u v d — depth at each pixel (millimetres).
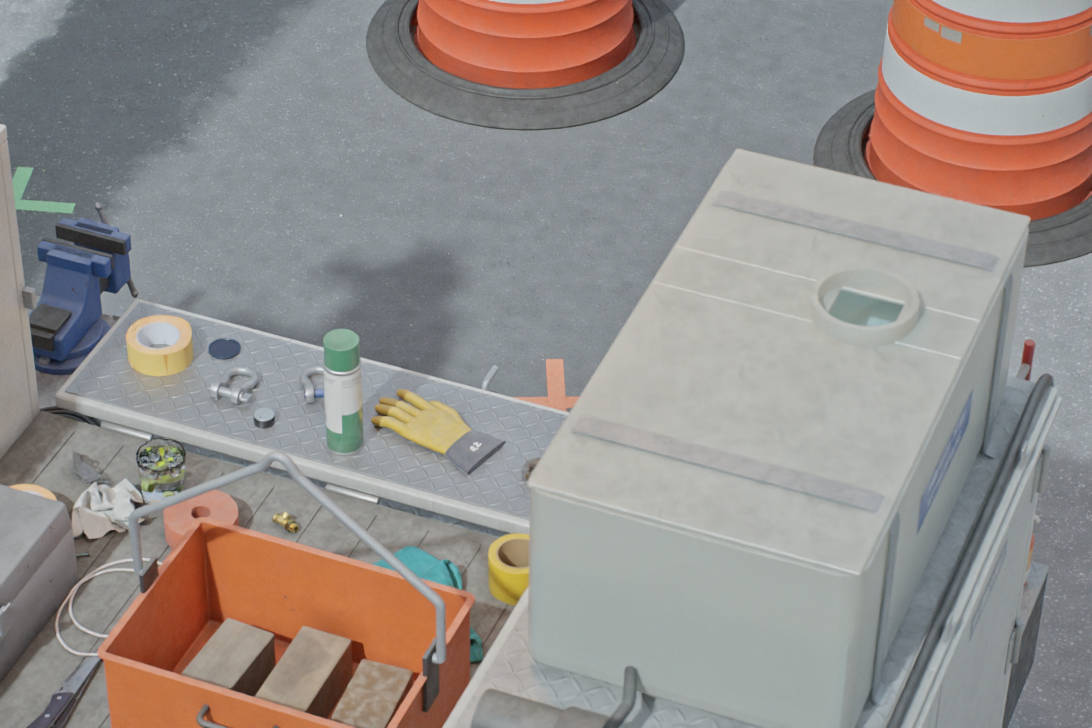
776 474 3931
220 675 4859
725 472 3940
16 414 5458
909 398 4063
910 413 4038
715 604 3914
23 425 5496
